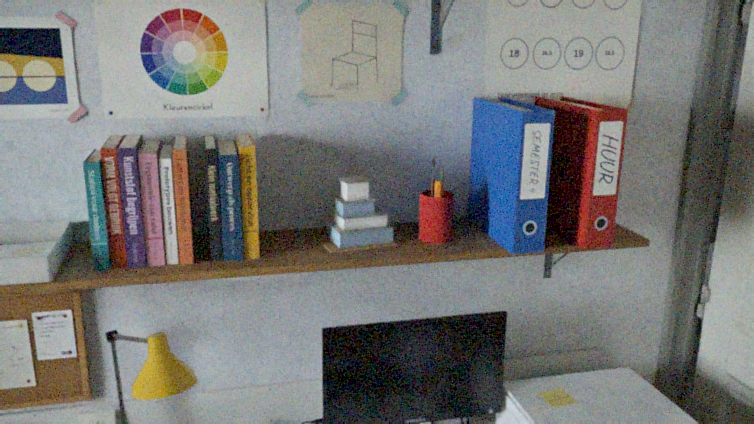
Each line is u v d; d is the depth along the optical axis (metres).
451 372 1.725
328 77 1.603
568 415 1.688
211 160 1.394
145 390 1.344
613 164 1.513
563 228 1.634
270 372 1.775
